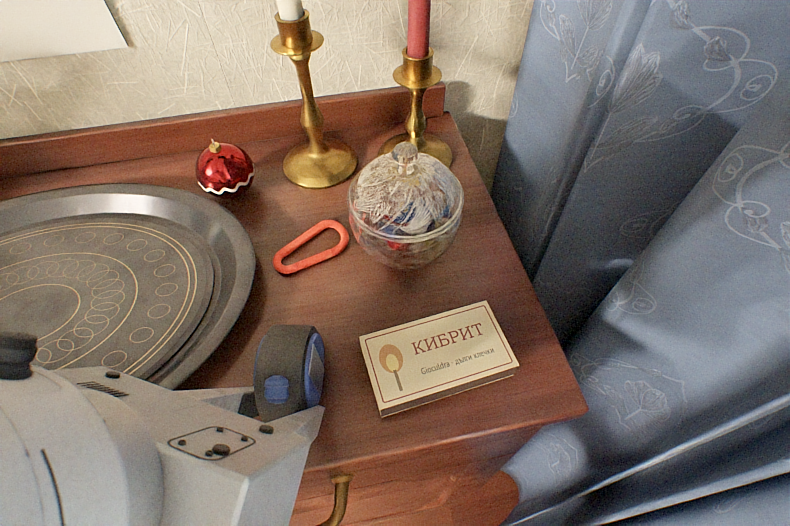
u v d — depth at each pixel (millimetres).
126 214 448
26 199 441
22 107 457
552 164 455
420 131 454
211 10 420
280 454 153
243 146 517
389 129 531
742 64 278
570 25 410
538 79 475
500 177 606
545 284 481
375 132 528
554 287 487
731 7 248
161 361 343
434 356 324
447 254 410
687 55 270
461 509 957
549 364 340
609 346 426
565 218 392
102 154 491
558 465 707
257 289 389
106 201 447
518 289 384
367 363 322
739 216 257
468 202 452
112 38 417
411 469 420
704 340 351
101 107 475
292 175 472
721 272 295
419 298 380
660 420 434
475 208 446
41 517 85
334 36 465
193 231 431
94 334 359
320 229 425
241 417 182
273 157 503
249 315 372
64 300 380
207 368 343
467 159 494
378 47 484
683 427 383
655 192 375
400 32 476
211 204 430
